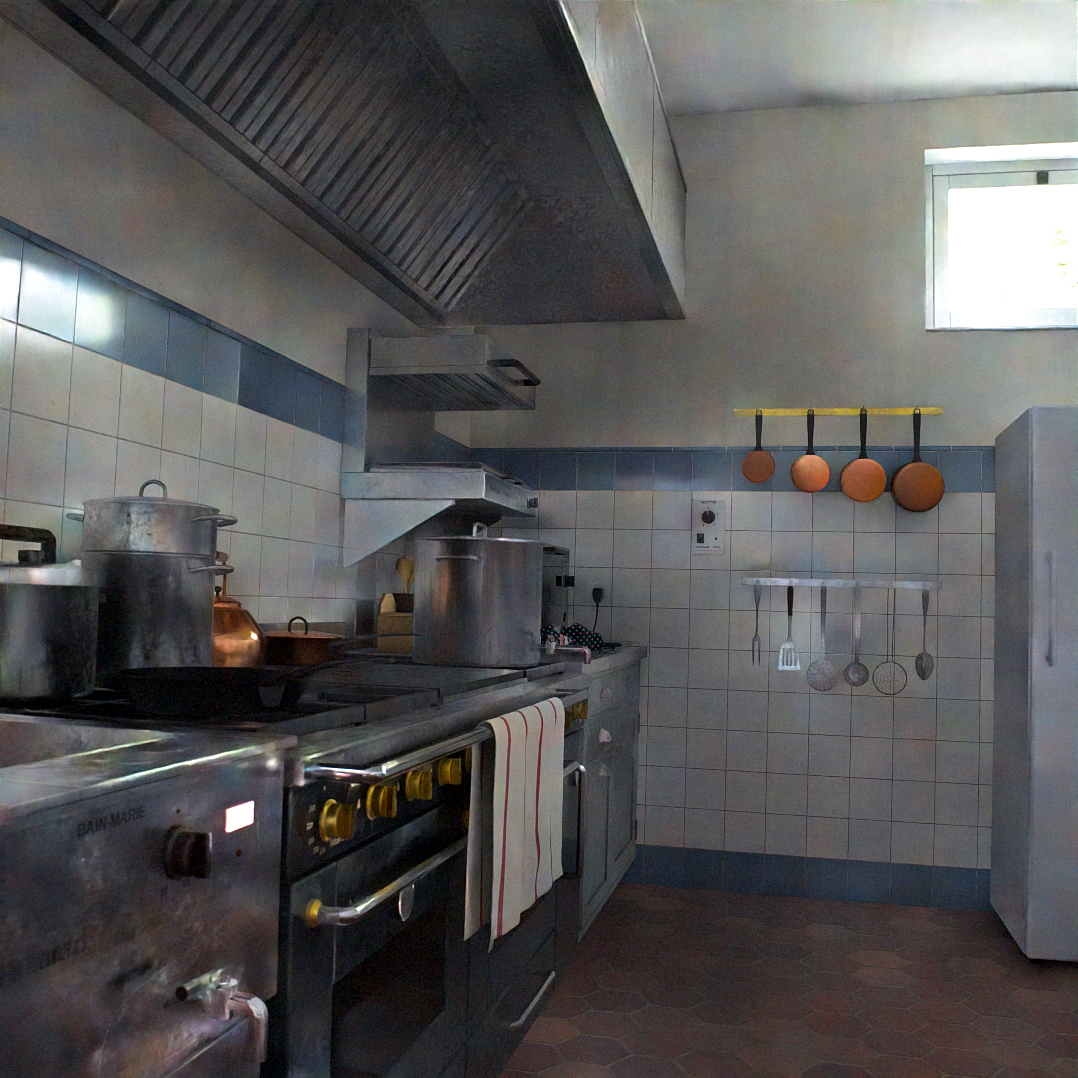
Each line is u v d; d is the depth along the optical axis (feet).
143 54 6.389
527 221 12.001
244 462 8.392
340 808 4.121
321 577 9.789
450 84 9.167
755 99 13.264
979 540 12.573
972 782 12.416
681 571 13.389
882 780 12.659
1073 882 10.105
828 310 13.177
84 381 6.469
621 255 11.717
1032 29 11.326
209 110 7.141
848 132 13.254
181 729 3.868
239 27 6.852
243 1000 3.163
